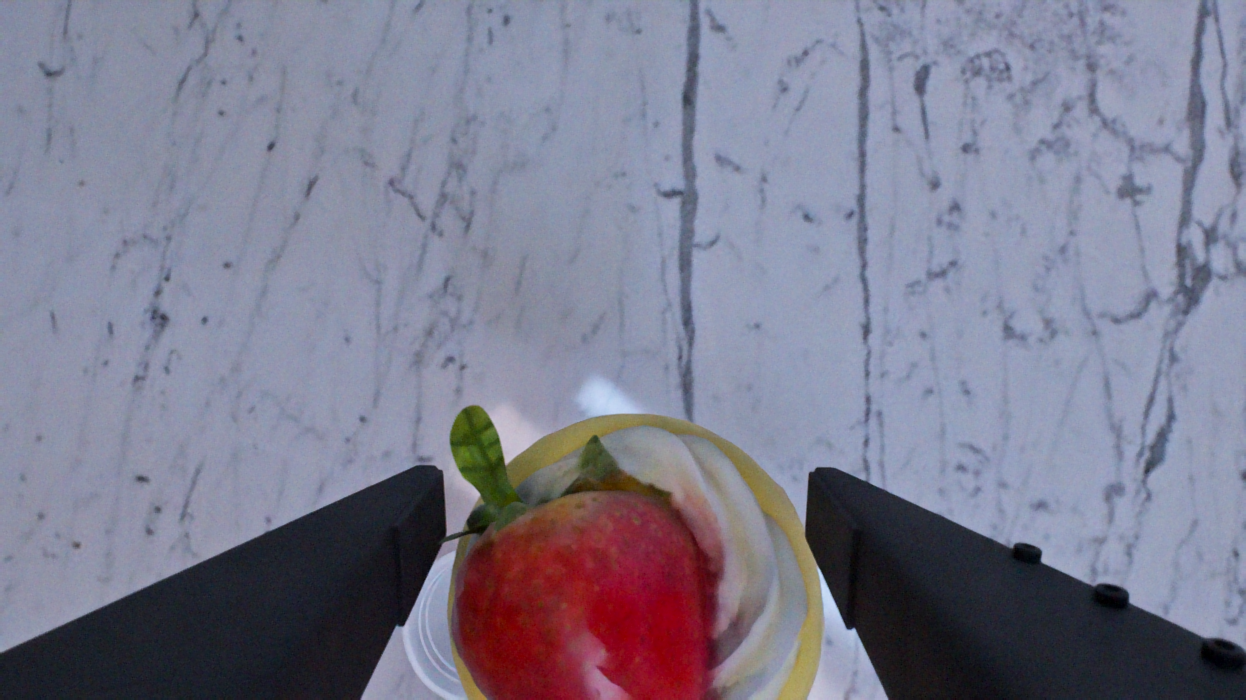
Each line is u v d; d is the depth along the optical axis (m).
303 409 0.333
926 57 0.328
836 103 0.329
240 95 0.351
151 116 0.353
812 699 0.305
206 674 0.068
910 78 0.327
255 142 0.348
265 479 0.331
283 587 0.085
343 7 0.351
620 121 0.335
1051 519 0.305
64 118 0.356
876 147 0.325
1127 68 0.321
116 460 0.338
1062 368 0.311
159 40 0.356
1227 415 0.304
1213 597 0.298
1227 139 0.315
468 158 0.339
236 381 0.337
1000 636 0.075
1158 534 0.301
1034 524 0.305
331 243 0.340
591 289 0.329
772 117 0.330
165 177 0.349
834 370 0.317
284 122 0.348
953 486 0.309
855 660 0.305
